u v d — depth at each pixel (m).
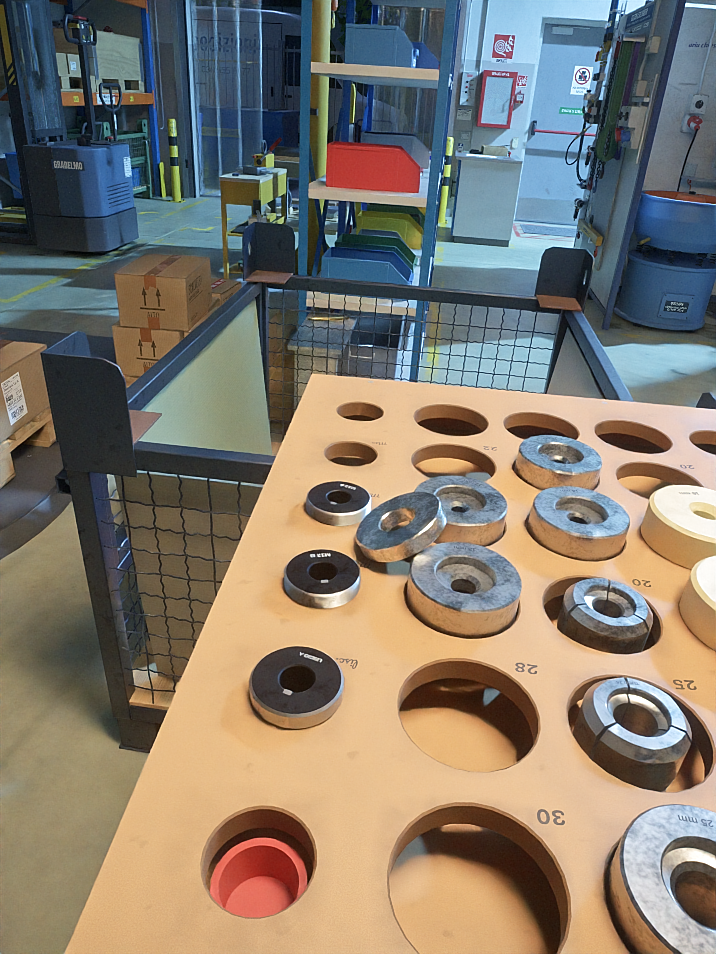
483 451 0.692
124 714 1.390
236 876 0.343
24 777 1.374
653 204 4.179
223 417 1.811
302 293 2.613
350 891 0.303
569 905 0.303
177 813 0.331
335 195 2.425
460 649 0.442
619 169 4.338
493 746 0.436
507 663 0.433
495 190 6.461
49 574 1.941
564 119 7.660
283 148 5.277
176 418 1.496
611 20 4.704
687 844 0.313
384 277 2.636
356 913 0.295
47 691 1.572
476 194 6.500
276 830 0.378
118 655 1.304
